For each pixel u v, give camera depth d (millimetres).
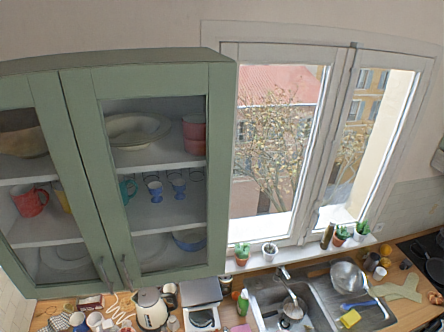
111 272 736
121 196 604
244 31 784
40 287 716
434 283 1362
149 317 1108
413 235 1740
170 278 810
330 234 1352
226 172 628
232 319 1241
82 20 670
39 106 448
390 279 1424
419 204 1566
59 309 1231
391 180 1352
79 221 611
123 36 721
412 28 889
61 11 643
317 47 853
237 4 739
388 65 947
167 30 739
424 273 1435
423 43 930
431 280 1384
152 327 1148
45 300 1267
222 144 582
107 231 647
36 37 661
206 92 508
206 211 693
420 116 1144
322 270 1502
